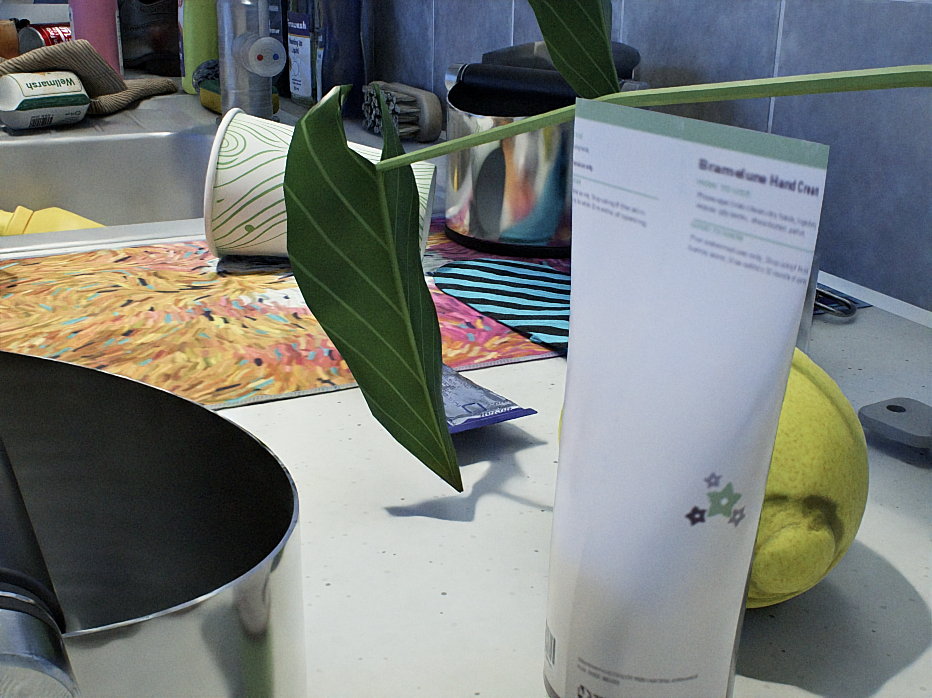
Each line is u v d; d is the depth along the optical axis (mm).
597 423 194
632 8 684
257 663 153
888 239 519
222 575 220
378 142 940
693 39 633
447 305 513
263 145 541
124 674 130
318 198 310
